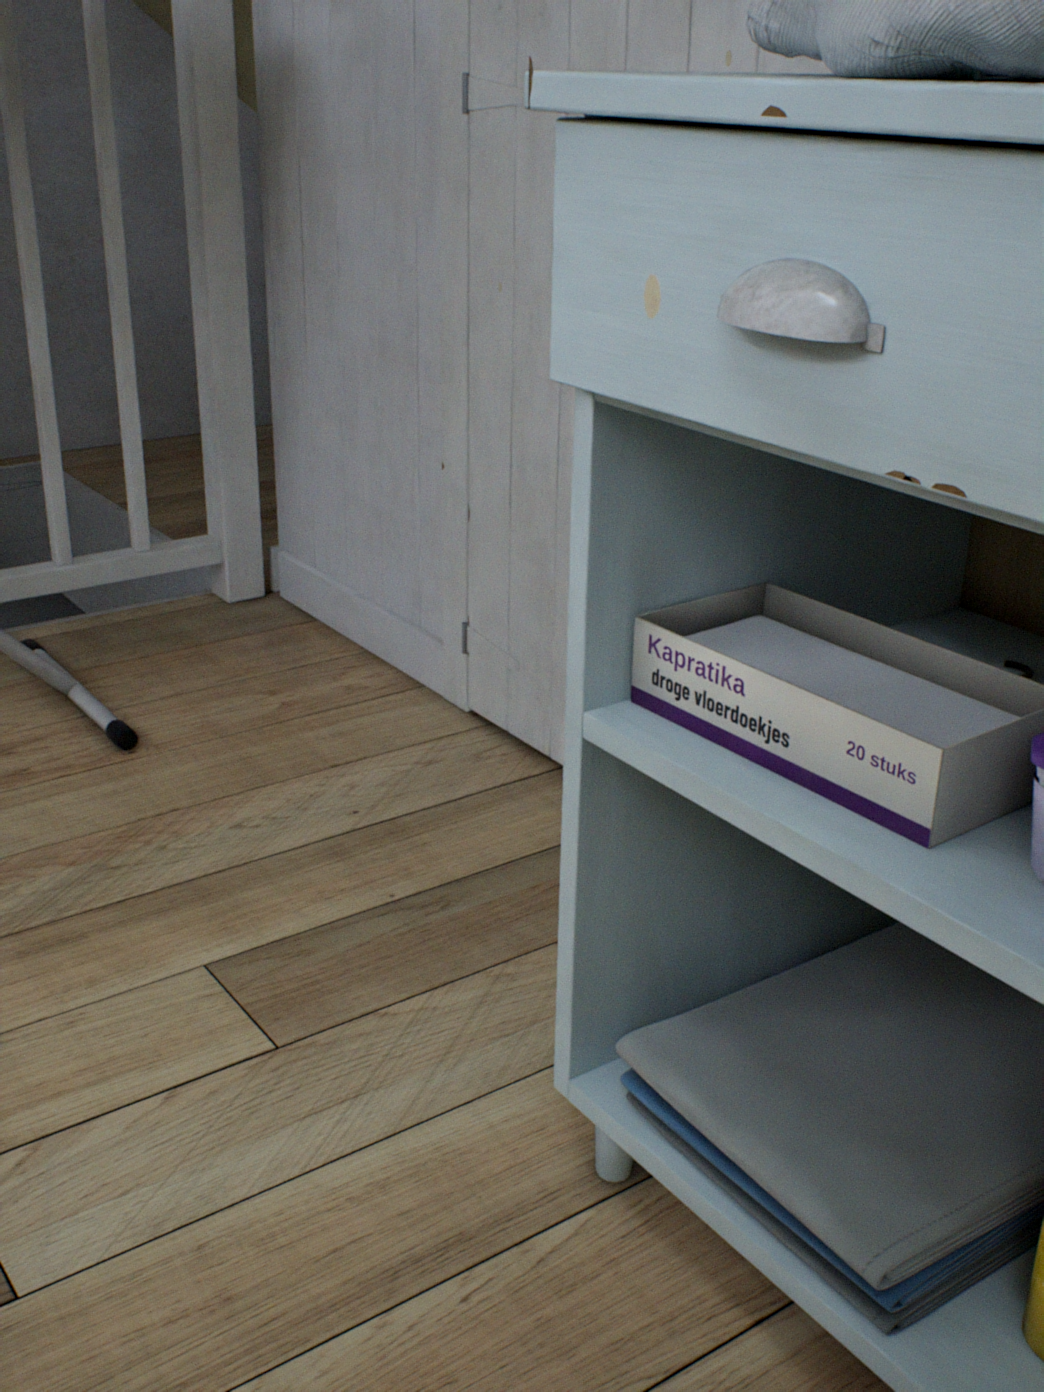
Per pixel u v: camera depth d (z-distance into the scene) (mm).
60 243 2854
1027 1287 871
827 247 659
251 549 2171
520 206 1522
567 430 1538
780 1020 1025
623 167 758
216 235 1984
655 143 735
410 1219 1036
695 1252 1012
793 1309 967
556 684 1657
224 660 1978
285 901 1420
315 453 2046
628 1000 1050
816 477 983
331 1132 1118
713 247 717
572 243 805
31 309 1894
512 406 1611
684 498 920
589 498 876
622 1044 1001
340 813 1586
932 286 617
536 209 1501
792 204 670
